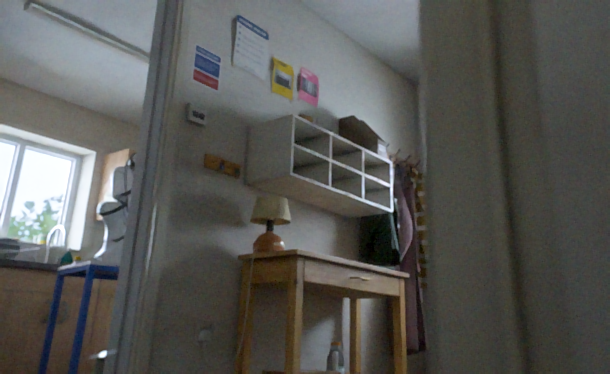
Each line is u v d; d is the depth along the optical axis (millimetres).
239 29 2602
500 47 581
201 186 2250
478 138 565
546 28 507
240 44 2595
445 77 609
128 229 2078
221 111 2420
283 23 2891
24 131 4095
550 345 473
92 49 3620
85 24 3343
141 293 1936
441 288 543
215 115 2387
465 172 563
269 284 2274
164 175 2098
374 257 2909
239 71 2559
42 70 3920
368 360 2902
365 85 3423
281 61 2811
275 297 2458
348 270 2381
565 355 465
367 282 2474
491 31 581
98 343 3587
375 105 3472
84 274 3000
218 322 2187
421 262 3383
